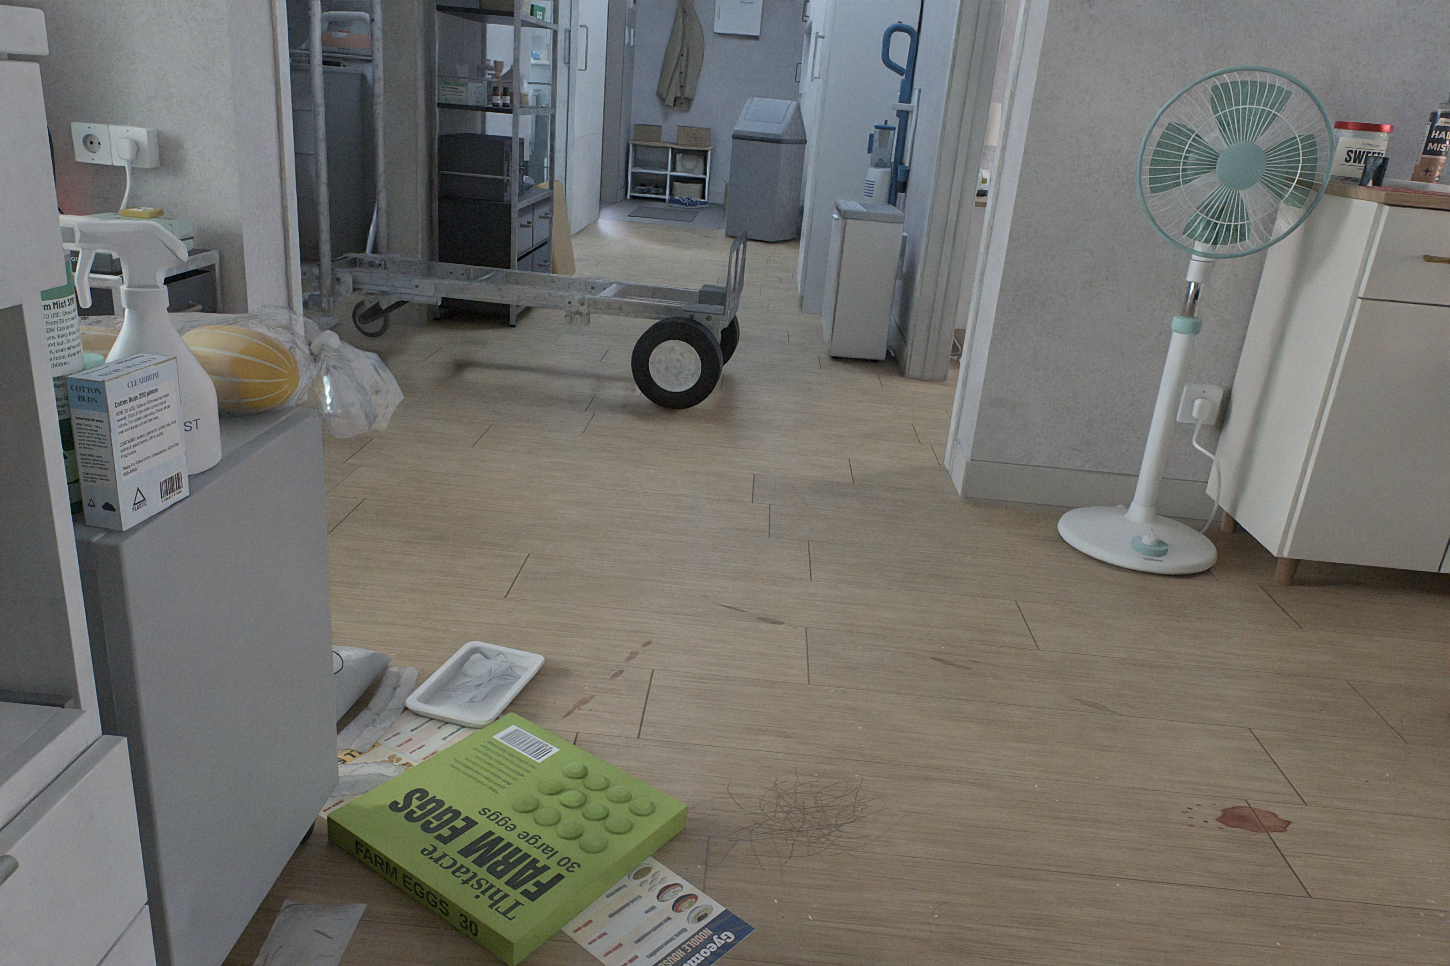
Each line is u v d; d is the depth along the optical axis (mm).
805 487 2474
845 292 3651
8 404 676
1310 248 2095
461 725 1454
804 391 3297
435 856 1161
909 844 1299
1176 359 2142
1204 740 1580
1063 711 1625
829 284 3829
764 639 1761
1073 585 2074
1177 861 1312
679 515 2245
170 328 858
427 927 1109
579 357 3465
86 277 825
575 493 2315
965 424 2567
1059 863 1289
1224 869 1305
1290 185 2012
